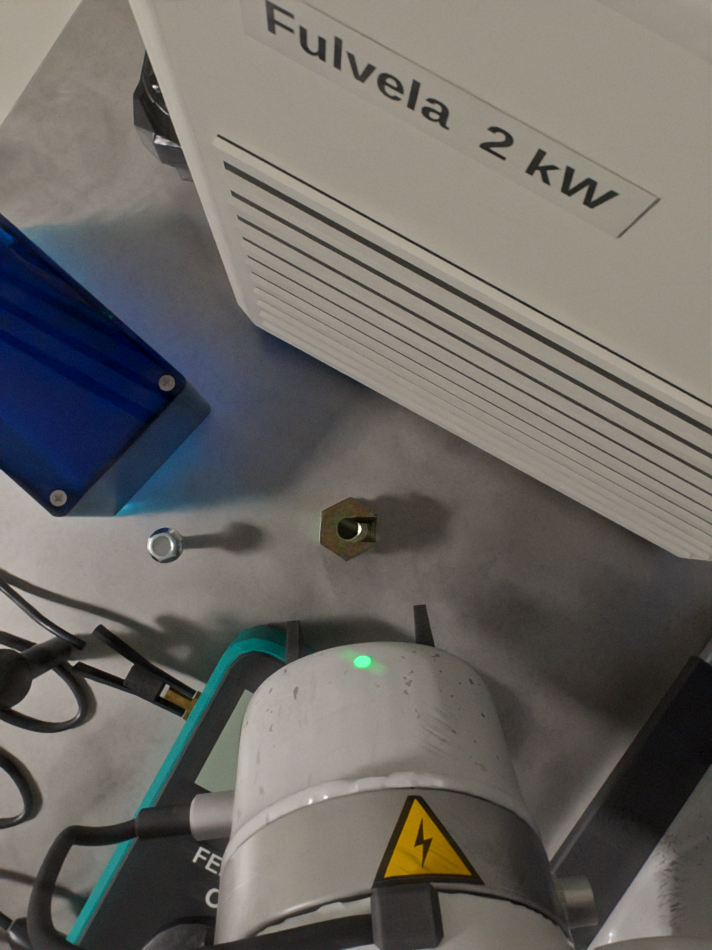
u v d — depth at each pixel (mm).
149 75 266
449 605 290
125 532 285
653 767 262
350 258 156
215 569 286
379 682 178
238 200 157
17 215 295
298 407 294
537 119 84
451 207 114
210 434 291
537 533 295
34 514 284
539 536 295
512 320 142
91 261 295
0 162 296
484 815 140
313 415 294
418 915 115
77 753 276
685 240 91
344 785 141
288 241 160
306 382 295
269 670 246
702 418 135
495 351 158
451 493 294
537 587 293
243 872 140
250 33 97
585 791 286
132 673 259
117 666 280
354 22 85
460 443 297
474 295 135
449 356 182
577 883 152
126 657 259
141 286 295
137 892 237
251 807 162
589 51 71
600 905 256
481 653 289
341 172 122
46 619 265
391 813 135
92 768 276
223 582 286
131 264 295
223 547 287
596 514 297
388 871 125
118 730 278
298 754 166
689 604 296
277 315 230
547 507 296
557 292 123
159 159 281
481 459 296
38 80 300
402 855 128
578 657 291
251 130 124
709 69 66
